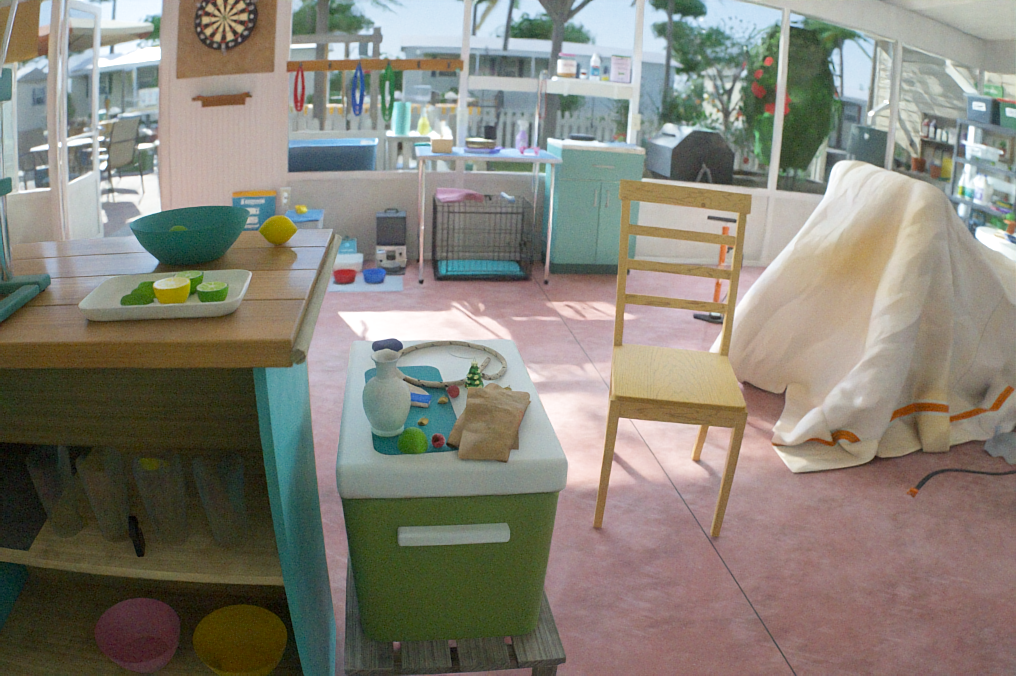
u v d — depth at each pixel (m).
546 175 4.701
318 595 1.265
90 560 0.934
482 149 4.130
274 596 1.480
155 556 0.979
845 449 2.430
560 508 2.109
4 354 0.760
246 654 1.283
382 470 1.022
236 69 4.090
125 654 1.201
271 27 4.031
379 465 1.024
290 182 4.477
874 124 8.016
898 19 4.677
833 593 1.708
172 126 4.149
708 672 1.456
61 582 1.366
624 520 2.059
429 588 1.130
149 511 1.089
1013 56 4.538
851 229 2.640
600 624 1.623
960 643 1.444
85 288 0.989
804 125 5.199
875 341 2.433
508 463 1.057
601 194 4.414
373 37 6.042
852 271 2.708
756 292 2.839
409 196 4.662
